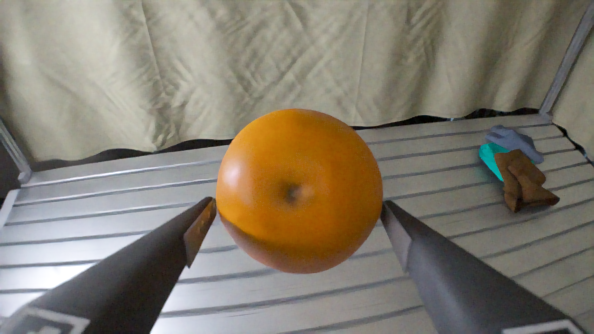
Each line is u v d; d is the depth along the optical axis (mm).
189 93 607
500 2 535
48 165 828
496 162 585
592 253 461
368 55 593
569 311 396
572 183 583
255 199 113
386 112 693
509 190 560
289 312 432
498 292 69
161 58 544
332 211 111
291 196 114
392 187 586
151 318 77
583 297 408
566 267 448
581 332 52
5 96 522
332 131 120
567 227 504
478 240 500
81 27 475
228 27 521
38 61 484
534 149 609
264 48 571
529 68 666
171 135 657
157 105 598
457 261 85
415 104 707
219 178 128
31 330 52
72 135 607
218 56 552
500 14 557
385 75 623
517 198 525
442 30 588
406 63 618
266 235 114
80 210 554
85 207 559
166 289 88
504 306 63
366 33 562
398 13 535
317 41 575
